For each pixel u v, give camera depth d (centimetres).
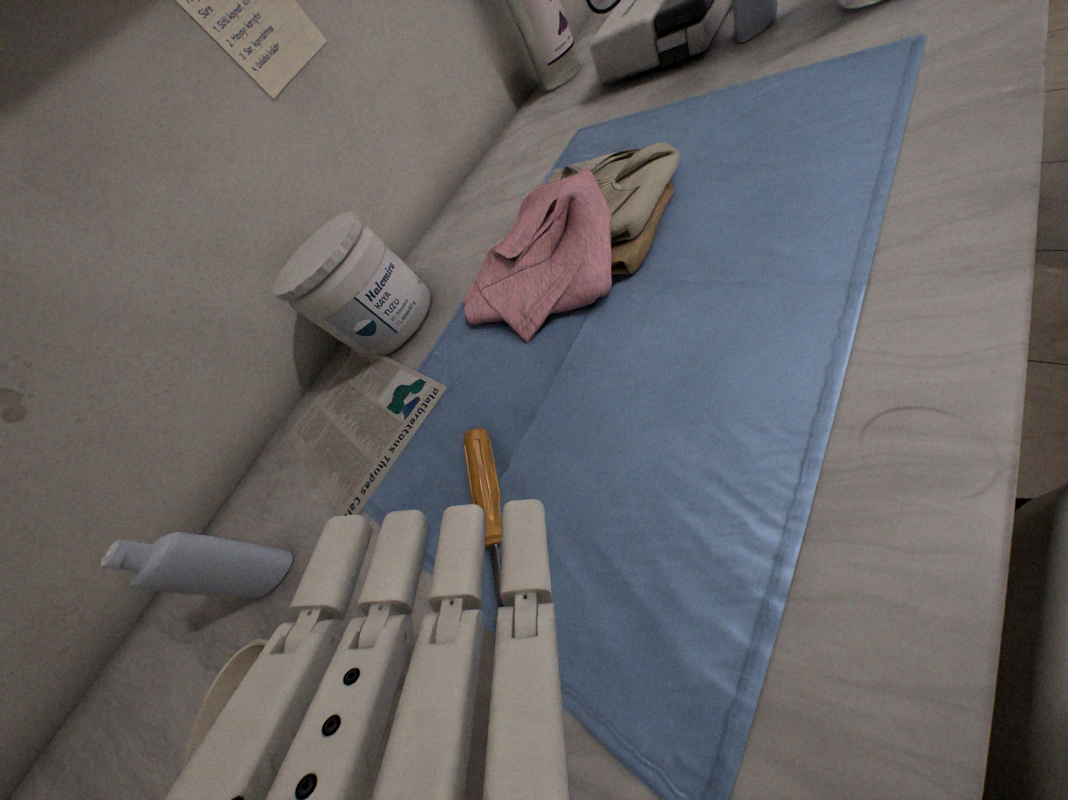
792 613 15.3
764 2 37.7
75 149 30.9
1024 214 18.5
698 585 17.3
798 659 14.5
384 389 39.4
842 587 14.9
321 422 42.5
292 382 47.7
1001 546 13.4
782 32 37.8
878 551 15.0
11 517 32.3
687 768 14.4
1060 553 41.3
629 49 45.5
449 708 7.3
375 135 49.0
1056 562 41.2
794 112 30.6
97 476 36.0
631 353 26.1
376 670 8.2
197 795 6.4
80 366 33.7
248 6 37.0
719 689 15.1
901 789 11.8
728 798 13.5
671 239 30.0
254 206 41.0
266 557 30.5
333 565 10.6
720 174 31.1
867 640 13.9
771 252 24.7
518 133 59.6
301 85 41.9
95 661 38.5
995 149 20.9
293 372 47.5
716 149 33.1
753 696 14.5
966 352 16.9
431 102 53.8
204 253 38.7
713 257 26.9
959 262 18.9
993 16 25.8
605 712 16.5
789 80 33.1
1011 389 15.4
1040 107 20.9
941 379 16.8
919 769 11.8
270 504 39.0
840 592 14.9
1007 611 46.2
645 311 27.4
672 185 32.2
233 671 25.2
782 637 15.1
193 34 34.7
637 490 20.9
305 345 47.9
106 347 34.7
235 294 41.4
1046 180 94.1
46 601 34.9
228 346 41.9
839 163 25.7
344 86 45.1
